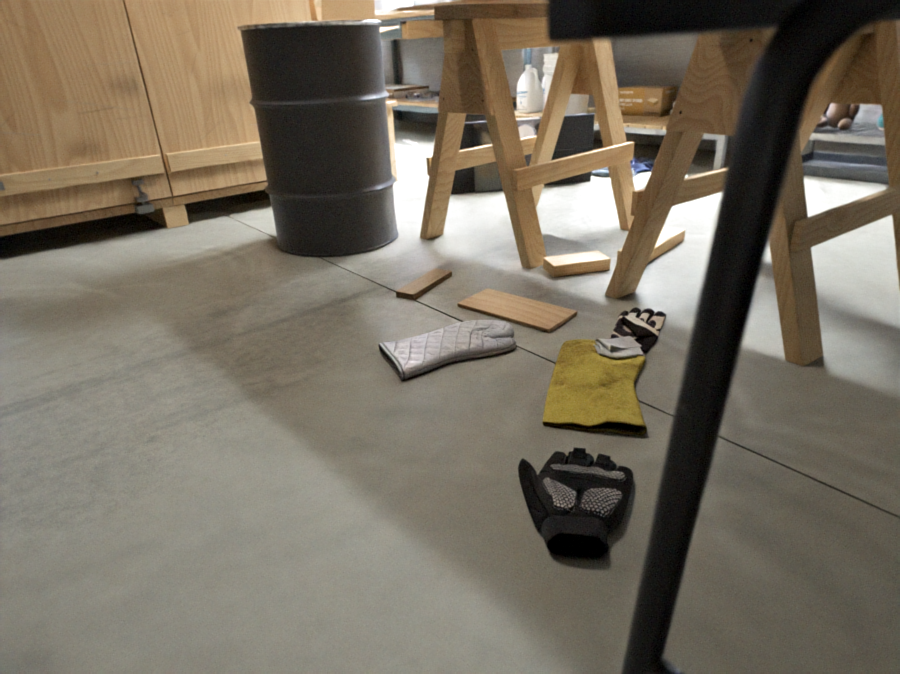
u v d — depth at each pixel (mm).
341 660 745
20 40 2113
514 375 1354
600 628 770
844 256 1946
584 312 1645
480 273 1955
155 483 1068
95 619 817
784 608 786
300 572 872
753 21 299
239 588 852
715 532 907
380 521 958
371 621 793
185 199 2627
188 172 2582
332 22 1874
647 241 1622
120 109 2358
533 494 950
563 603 805
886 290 1689
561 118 2448
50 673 750
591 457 1048
